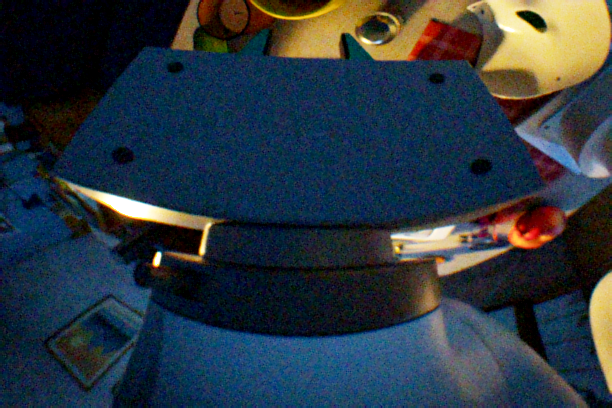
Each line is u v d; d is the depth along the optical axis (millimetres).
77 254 993
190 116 78
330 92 94
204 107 83
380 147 71
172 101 84
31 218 811
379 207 51
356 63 111
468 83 99
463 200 50
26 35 704
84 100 1066
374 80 101
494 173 58
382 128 78
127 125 70
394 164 65
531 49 236
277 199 53
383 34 238
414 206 50
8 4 613
